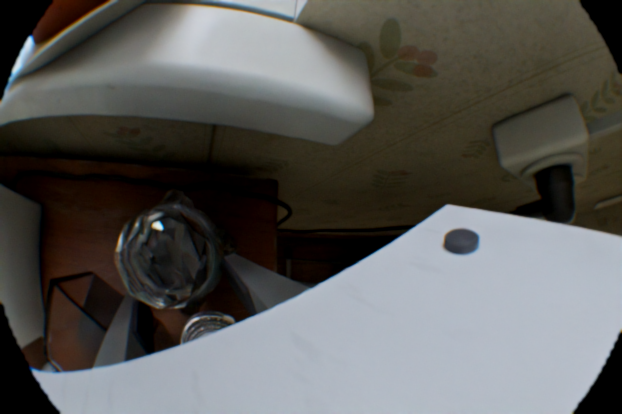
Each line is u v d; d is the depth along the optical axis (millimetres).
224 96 64
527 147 107
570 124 73
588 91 56
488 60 78
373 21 73
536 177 120
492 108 116
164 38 50
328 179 284
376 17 70
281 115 77
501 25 55
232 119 77
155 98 58
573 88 64
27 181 98
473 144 170
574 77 56
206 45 56
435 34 73
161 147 180
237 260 94
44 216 111
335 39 80
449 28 68
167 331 159
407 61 93
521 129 110
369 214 545
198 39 55
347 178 280
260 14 70
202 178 199
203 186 192
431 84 107
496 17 52
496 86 95
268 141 184
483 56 77
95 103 51
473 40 70
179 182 189
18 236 63
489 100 109
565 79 62
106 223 151
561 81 66
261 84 64
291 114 76
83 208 140
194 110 69
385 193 348
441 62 89
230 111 72
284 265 1095
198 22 56
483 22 58
